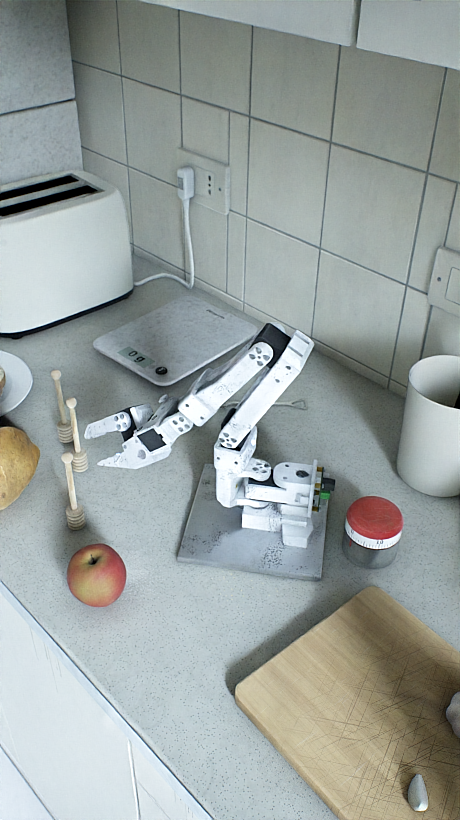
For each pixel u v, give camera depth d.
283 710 0.664
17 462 0.860
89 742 0.897
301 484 0.803
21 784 1.510
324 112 0.967
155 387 1.080
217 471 0.815
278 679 0.688
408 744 0.641
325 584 0.798
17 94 1.226
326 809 0.612
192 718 0.673
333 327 1.121
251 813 0.608
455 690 0.682
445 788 0.611
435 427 0.844
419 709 0.667
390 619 0.744
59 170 1.347
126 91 1.245
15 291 1.124
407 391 0.872
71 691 0.856
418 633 0.731
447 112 0.842
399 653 0.713
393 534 0.785
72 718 0.909
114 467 0.941
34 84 1.238
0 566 0.810
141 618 0.759
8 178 1.283
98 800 1.000
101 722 0.816
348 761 0.628
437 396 0.938
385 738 0.645
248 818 0.605
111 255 1.207
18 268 1.107
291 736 0.645
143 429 0.805
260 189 1.111
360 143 0.946
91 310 1.231
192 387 0.781
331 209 1.027
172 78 1.150
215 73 1.079
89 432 0.892
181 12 1.078
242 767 0.638
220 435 0.777
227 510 0.872
